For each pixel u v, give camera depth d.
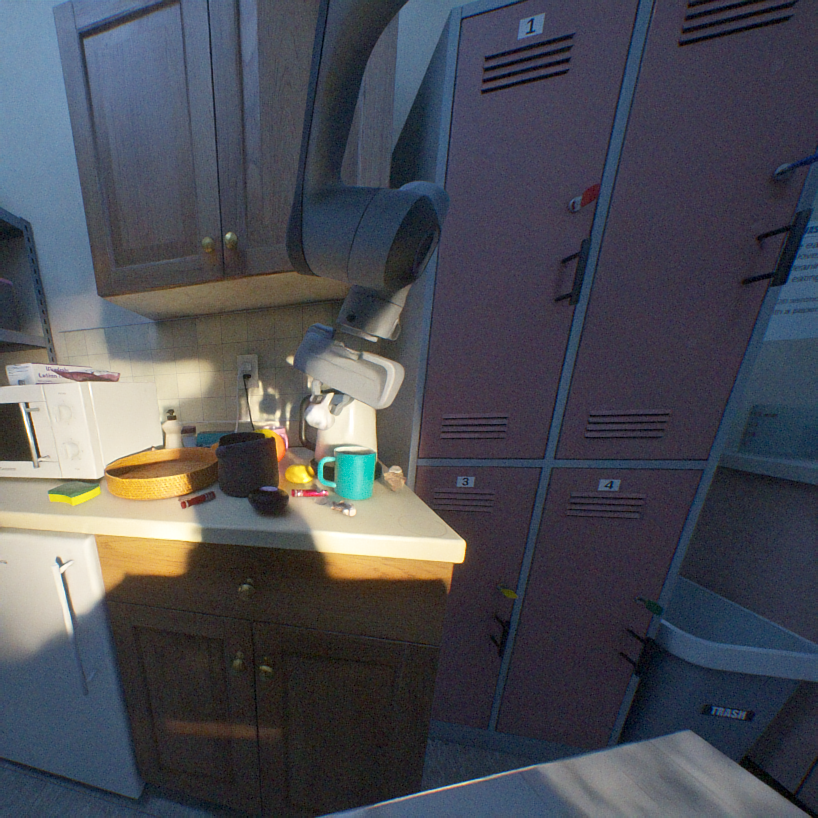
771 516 0.658
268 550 0.469
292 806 0.612
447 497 0.649
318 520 0.454
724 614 0.690
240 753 0.603
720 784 0.158
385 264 0.293
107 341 1.069
